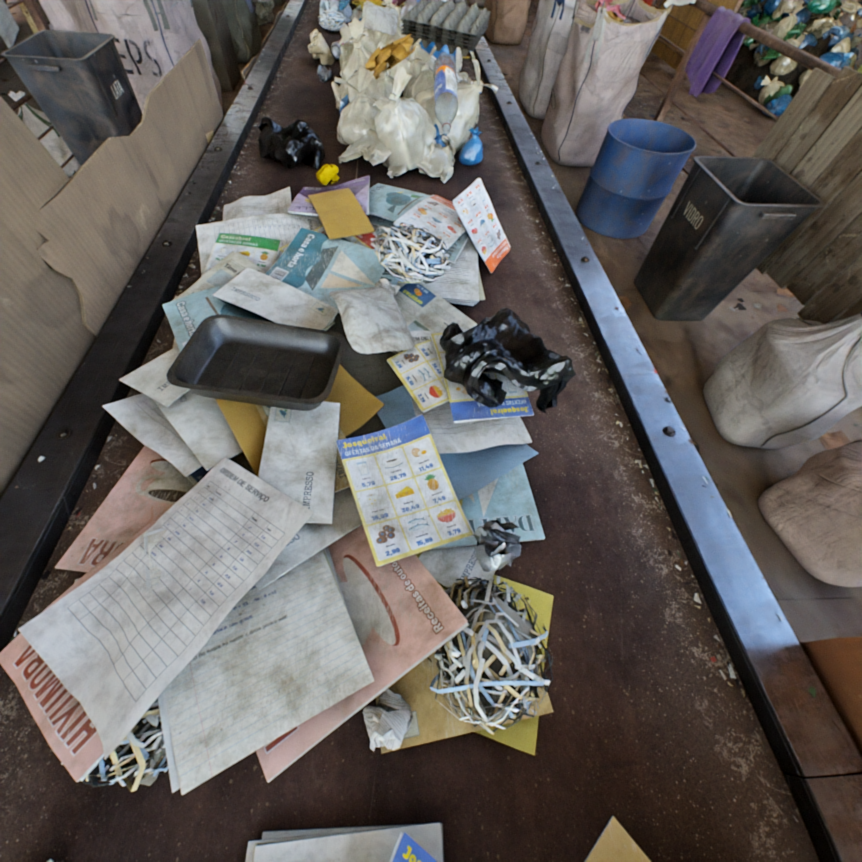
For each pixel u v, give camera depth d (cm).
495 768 50.2
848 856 45.3
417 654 47.0
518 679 47.9
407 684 52.8
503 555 50.9
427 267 81.4
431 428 68.0
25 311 68.6
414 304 93.9
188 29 300.3
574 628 59.9
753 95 468.7
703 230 193.5
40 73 212.6
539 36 368.4
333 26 229.1
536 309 101.7
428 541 55.4
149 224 102.6
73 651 45.3
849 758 50.6
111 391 75.0
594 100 301.0
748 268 202.8
